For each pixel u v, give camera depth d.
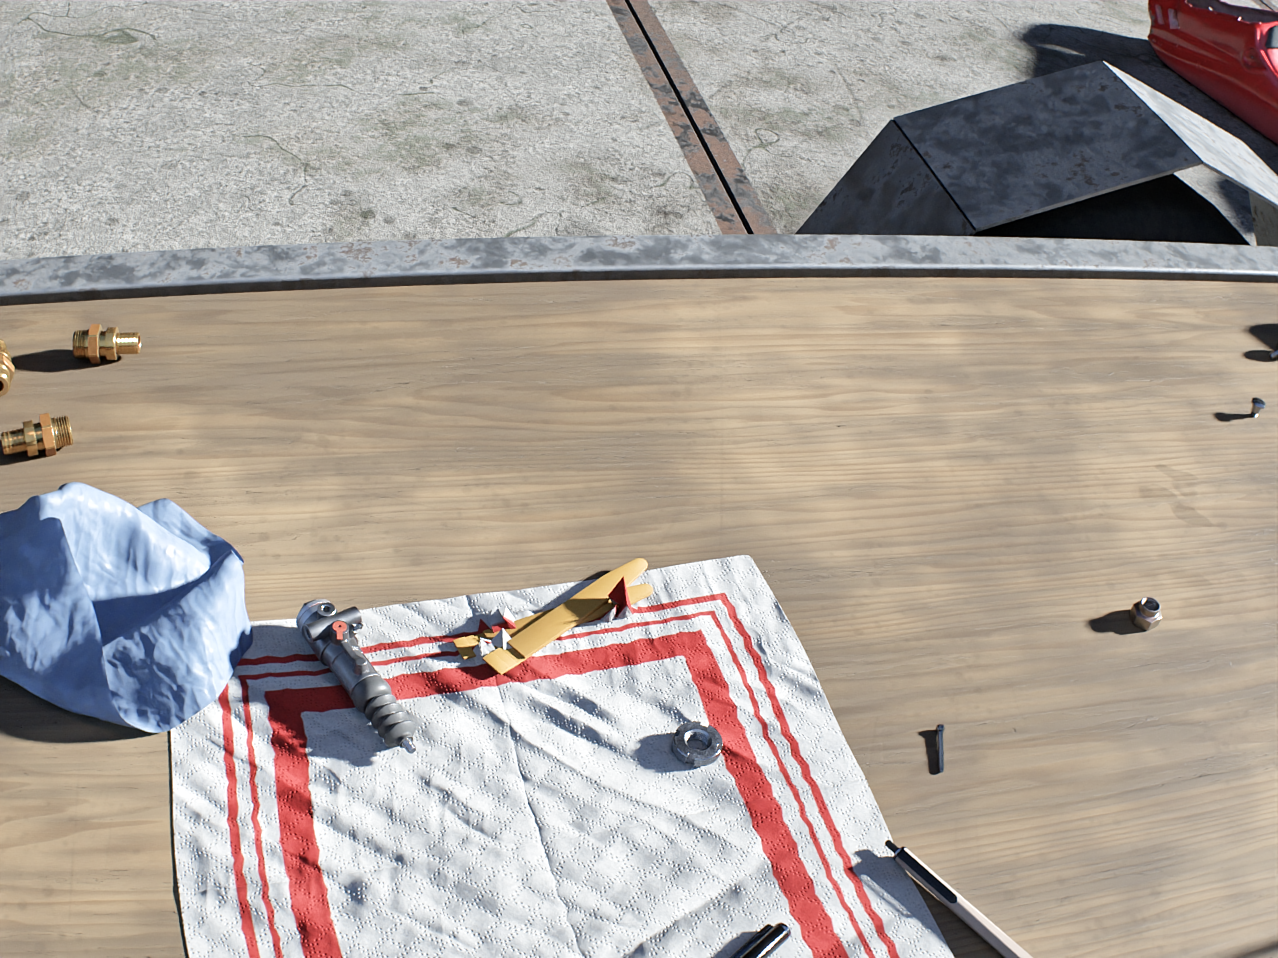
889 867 0.716
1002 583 0.892
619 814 0.729
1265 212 1.476
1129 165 1.221
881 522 0.926
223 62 2.538
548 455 0.946
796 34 2.877
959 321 1.123
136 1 2.750
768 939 0.666
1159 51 3.057
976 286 1.167
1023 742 0.790
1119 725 0.805
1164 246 1.244
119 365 0.975
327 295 1.063
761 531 0.909
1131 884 0.716
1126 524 0.949
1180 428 1.044
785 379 1.037
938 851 0.727
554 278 1.103
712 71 2.680
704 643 0.829
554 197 2.242
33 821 0.681
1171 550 0.933
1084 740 0.795
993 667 0.835
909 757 0.776
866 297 1.134
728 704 0.795
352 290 1.071
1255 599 0.901
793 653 0.829
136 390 0.956
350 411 0.961
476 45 2.672
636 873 0.702
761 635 0.838
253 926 0.653
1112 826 0.746
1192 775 0.778
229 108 2.394
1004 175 1.253
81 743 0.724
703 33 2.824
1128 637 0.864
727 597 0.860
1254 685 0.839
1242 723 0.813
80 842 0.676
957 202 1.240
